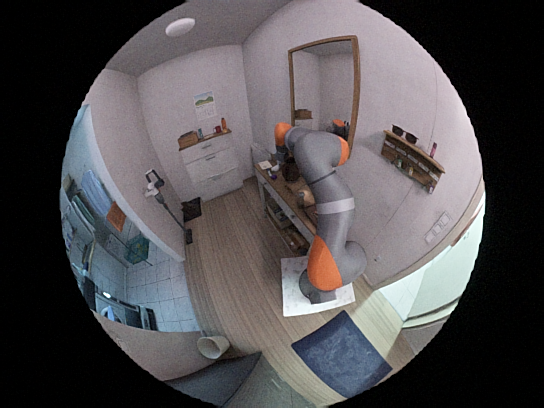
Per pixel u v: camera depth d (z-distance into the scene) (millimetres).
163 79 778
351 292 556
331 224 359
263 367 363
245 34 649
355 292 965
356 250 352
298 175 994
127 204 624
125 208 621
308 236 805
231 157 1895
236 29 494
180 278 1167
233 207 2021
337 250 337
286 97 913
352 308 842
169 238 1207
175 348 259
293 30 360
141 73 441
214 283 1176
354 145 603
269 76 933
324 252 352
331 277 326
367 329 589
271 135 1464
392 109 301
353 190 736
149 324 467
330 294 473
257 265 1345
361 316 738
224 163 1896
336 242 341
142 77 514
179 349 280
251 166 2454
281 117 1123
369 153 534
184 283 1128
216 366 316
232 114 1691
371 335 506
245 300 1052
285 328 815
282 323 858
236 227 1742
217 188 2092
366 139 515
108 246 763
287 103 944
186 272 1239
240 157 2229
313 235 705
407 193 389
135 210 719
